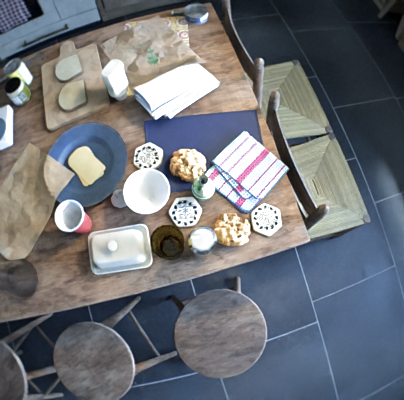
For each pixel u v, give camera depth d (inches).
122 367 39.61
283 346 63.89
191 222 33.53
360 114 79.55
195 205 34.02
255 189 34.54
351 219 53.54
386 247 69.90
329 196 54.45
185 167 34.12
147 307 65.81
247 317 41.95
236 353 40.60
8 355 38.92
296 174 34.77
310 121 58.43
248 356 40.43
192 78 36.81
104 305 65.61
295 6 90.80
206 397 60.60
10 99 38.18
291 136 57.62
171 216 33.68
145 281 32.21
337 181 55.25
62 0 70.18
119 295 31.74
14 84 34.64
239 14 88.59
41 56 38.04
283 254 69.33
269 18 88.47
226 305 42.37
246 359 40.31
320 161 56.17
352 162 75.58
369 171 75.06
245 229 32.52
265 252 33.22
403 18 81.09
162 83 36.01
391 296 66.68
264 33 86.43
